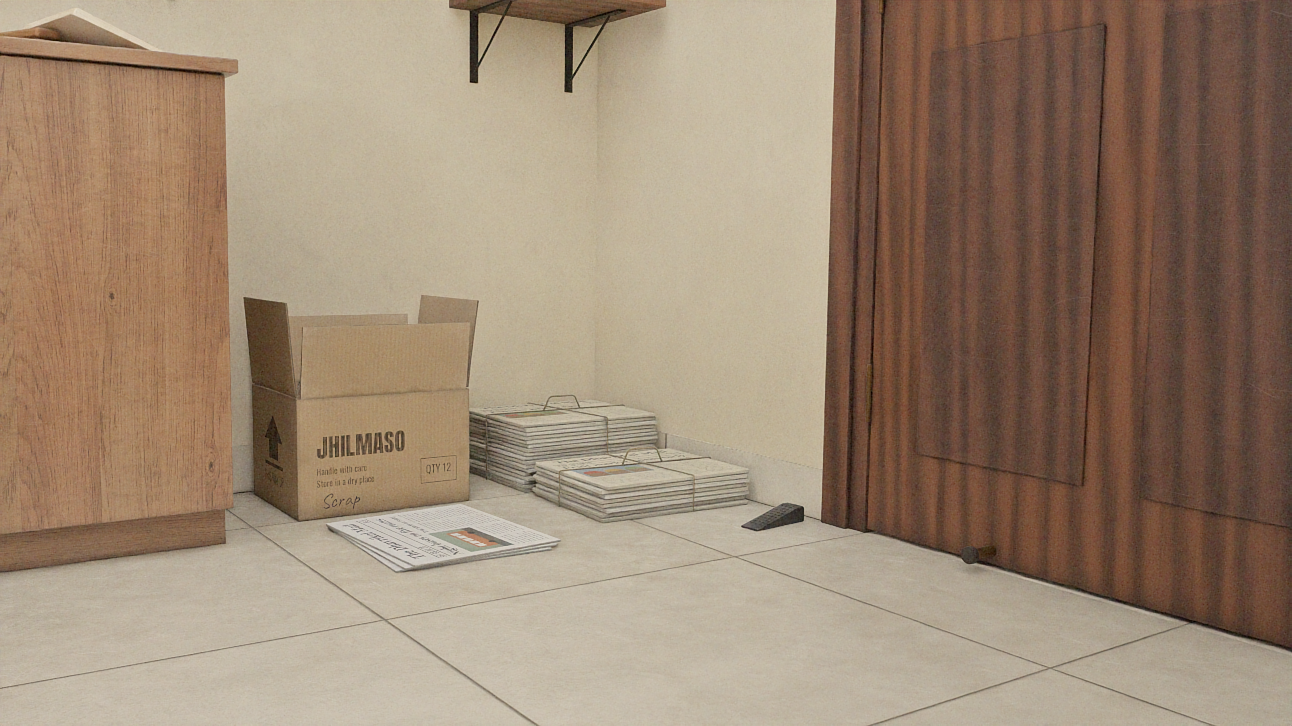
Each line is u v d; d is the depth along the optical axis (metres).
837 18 2.032
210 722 1.201
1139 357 1.606
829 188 2.091
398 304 2.469
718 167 2.349
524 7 2.457
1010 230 1.767
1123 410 1.629
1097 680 1.355
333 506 2.107
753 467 2.293
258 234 2.287
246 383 2.299
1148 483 1.597
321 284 2.369
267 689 1.293
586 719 1.225
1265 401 1.460
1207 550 1.536
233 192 2.252
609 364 2.714
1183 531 1.563
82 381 1.713
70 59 1.666
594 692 1.300
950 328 1.871
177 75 1.751
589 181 2.714
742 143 2.284
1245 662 1.419
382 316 2.423
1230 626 1.515
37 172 1.655
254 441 2.271
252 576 1.731
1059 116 1.687
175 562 1.800
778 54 2.186
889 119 1.965
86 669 1.344
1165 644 1.483
